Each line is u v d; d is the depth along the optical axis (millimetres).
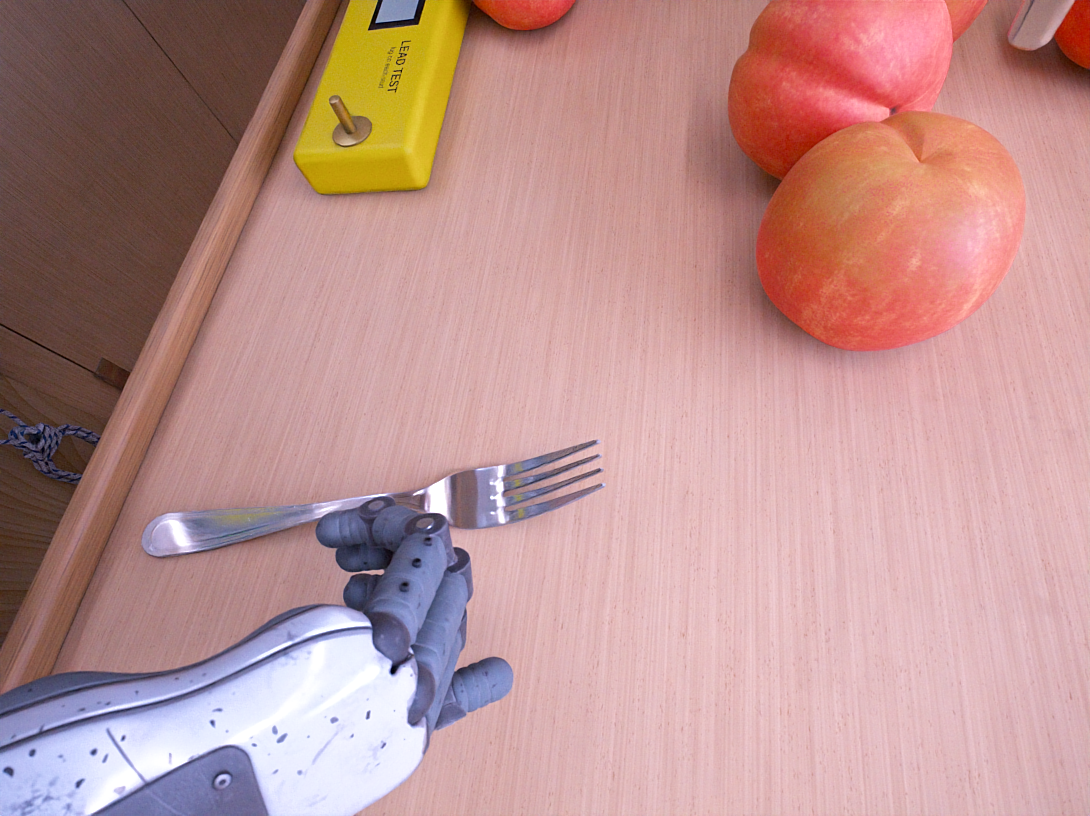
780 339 240
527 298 271
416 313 278
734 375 237
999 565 192
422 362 266
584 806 184
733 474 220
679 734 187
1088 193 244
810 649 191
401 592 137
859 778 175
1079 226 239
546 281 273
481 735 197
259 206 330
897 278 179
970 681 180
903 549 199
